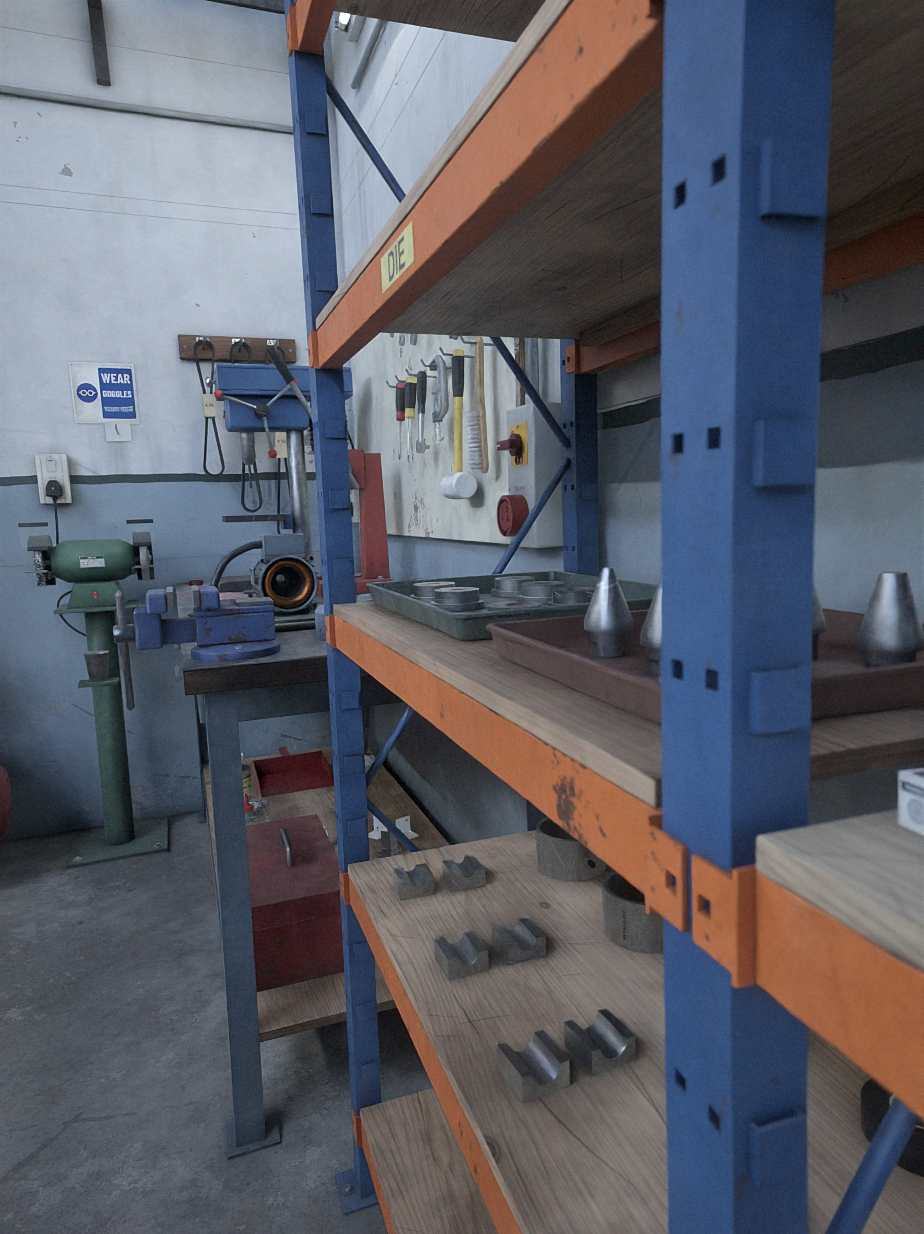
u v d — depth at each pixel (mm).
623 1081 766
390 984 1020
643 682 482
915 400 786
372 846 2200
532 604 878
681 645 363
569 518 1344
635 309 1073
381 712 3029
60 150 2682
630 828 426
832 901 294
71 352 2754
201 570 2970
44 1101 1592
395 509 2495
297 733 3158
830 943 298
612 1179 660
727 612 331
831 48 313
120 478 2846
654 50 374
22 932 2231
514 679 637
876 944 279
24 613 2796
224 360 2908
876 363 825
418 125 2095
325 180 1132
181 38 2762
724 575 331
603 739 469
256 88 2853
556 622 751
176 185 2803
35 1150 1474
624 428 1275
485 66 1673
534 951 969
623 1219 625
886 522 827
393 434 2447
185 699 3004
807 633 342
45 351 2729
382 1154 1209
